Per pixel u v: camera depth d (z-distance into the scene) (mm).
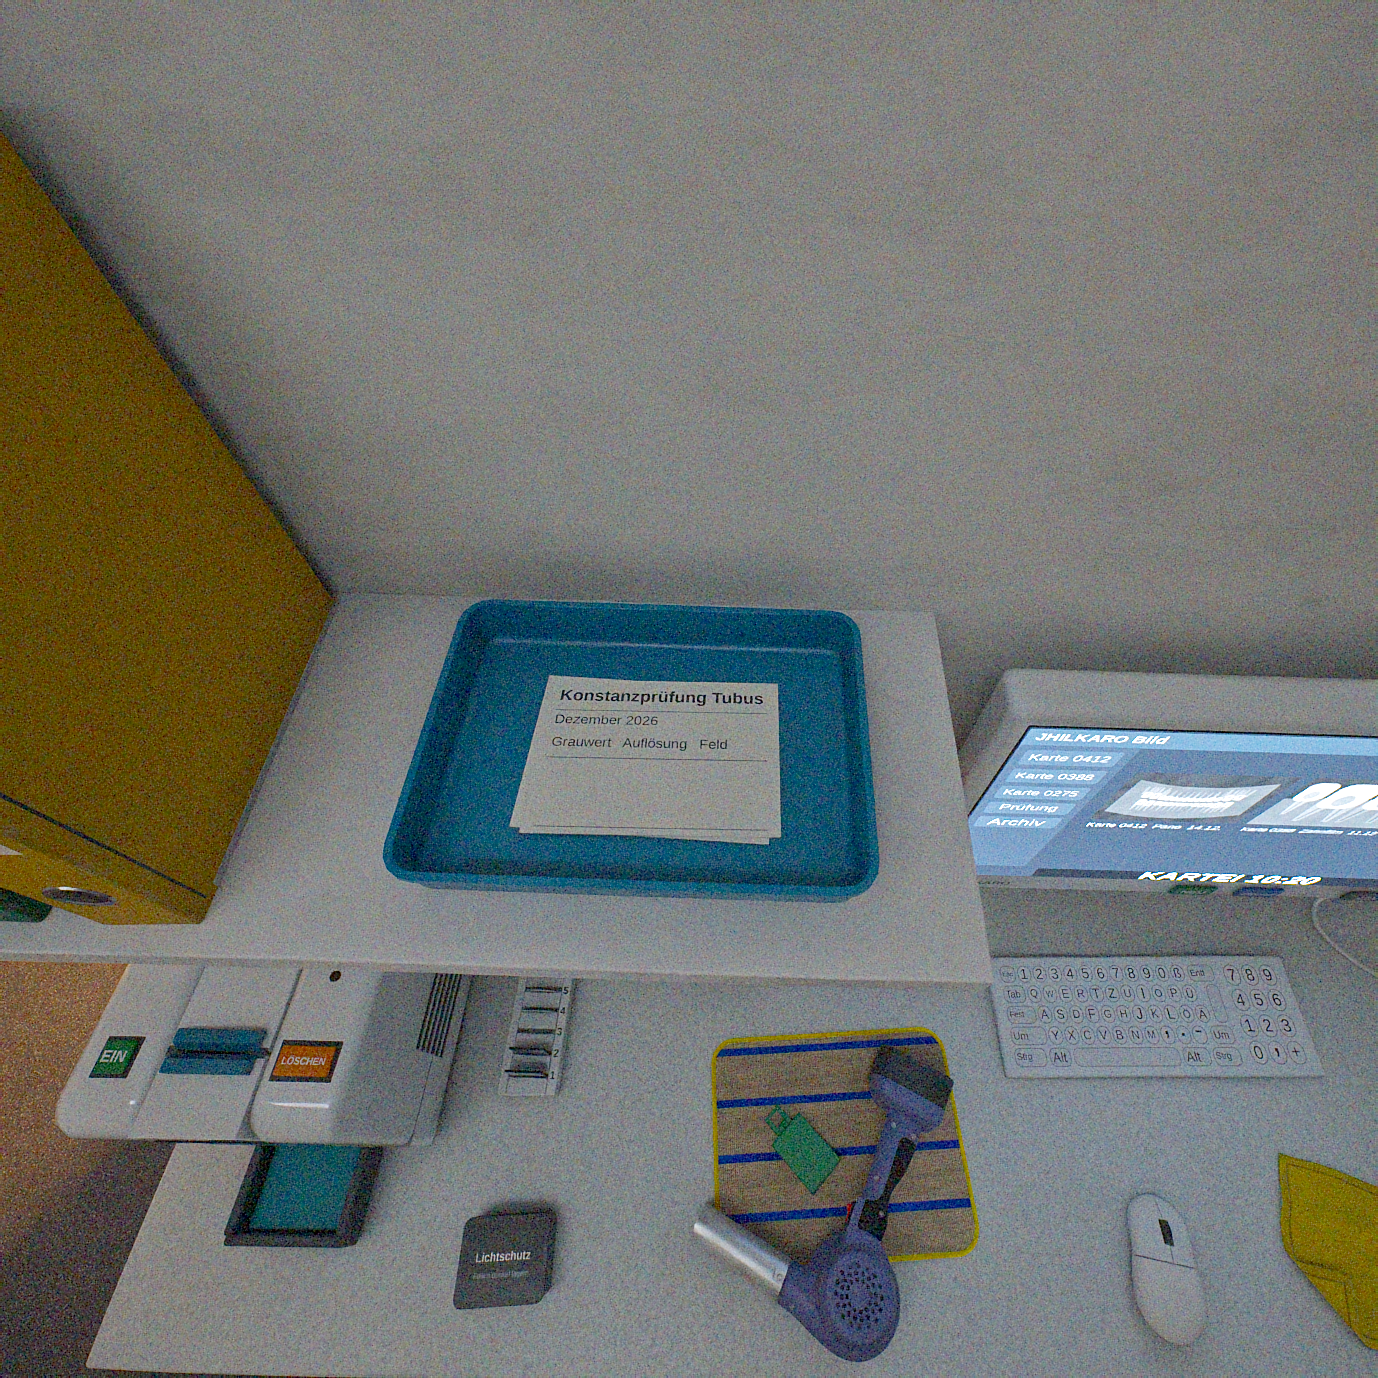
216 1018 595
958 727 638
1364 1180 763
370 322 341
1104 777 546
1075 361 349
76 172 294
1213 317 329
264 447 404
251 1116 560
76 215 307
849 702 442
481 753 429
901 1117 736
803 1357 672
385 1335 674
